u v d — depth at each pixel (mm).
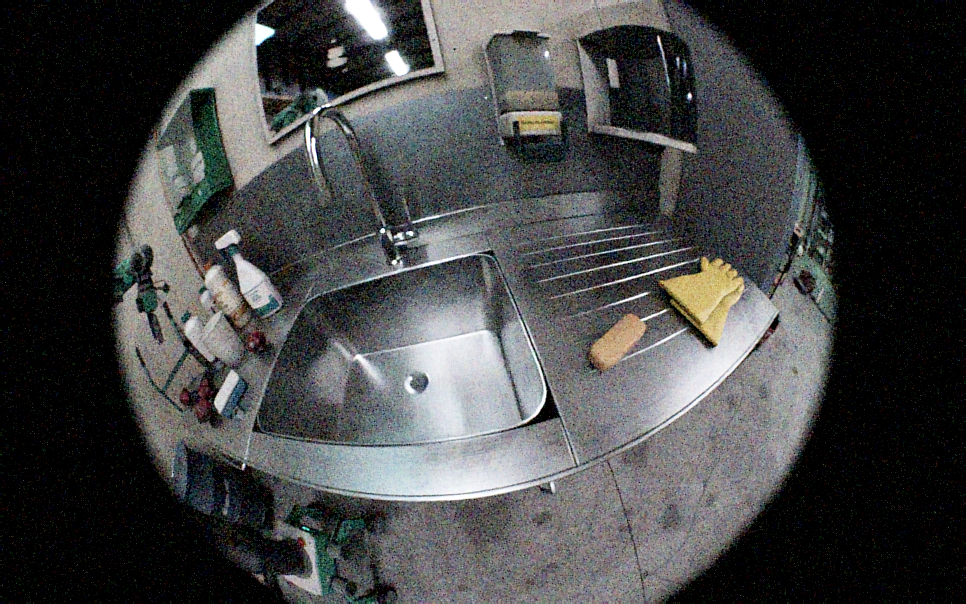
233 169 297
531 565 423
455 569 441
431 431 433
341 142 370
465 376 533
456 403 480
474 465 186
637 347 249
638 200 547
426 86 332
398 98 339
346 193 452
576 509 598
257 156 311
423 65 287
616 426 184
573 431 194
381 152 410
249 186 347
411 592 313
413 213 521
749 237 291
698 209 480
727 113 179
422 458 196
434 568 443
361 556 448
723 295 245
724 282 258
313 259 523
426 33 231
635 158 471
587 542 451
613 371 234
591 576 293
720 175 330
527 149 351
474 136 422
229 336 315
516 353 394
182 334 537
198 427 170
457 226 546
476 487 167
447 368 558
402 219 525
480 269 510
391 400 503
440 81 329
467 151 444
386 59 259
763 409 421
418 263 499
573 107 383
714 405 678
